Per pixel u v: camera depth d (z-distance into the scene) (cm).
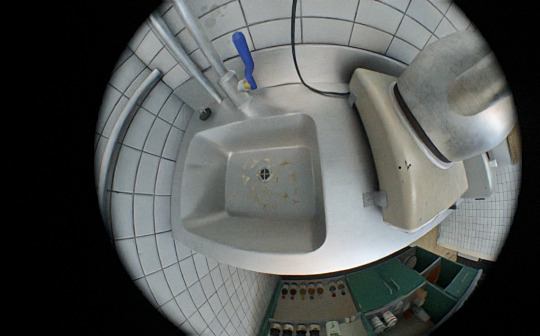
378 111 11.3
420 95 6.6
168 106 11.9
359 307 24.6
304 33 11.1
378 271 51.4
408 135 9.3
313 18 8.4
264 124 20.1
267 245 12.9
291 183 30.2
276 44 12.5
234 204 27.7
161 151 11.5
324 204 13.6
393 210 9.3
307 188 29.7
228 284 18.0
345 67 17.0
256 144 29.2
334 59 15.4
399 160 8.9
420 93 6.6
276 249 11.9
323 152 15.8
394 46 10.8
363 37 10.9
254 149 32.8
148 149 8.0
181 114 16.5
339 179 14.5
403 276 34.7
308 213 27.5
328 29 10.3
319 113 18.1
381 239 11.4
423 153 8.6
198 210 16.7
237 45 7.7
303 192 29.4
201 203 18.2
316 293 46.8
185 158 15.4
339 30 10.3
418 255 52.9
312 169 31.4
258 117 18.0
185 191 14.2
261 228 19.8
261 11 6.2
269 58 14.1
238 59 12.6
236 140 24.9
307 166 31.8
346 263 10.5
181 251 10.2
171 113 13.2
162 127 11.3
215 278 15.0
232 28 7.4
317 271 10.2
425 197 7.0
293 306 34.0
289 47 12.6
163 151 12.1
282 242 14.2
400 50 11.1
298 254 11.2
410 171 8.0
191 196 15.6
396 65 14.0
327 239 11.9
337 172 14.8
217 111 19.1
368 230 12.1
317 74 19.0
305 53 14.1
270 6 5.8
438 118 5.6
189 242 9.9
